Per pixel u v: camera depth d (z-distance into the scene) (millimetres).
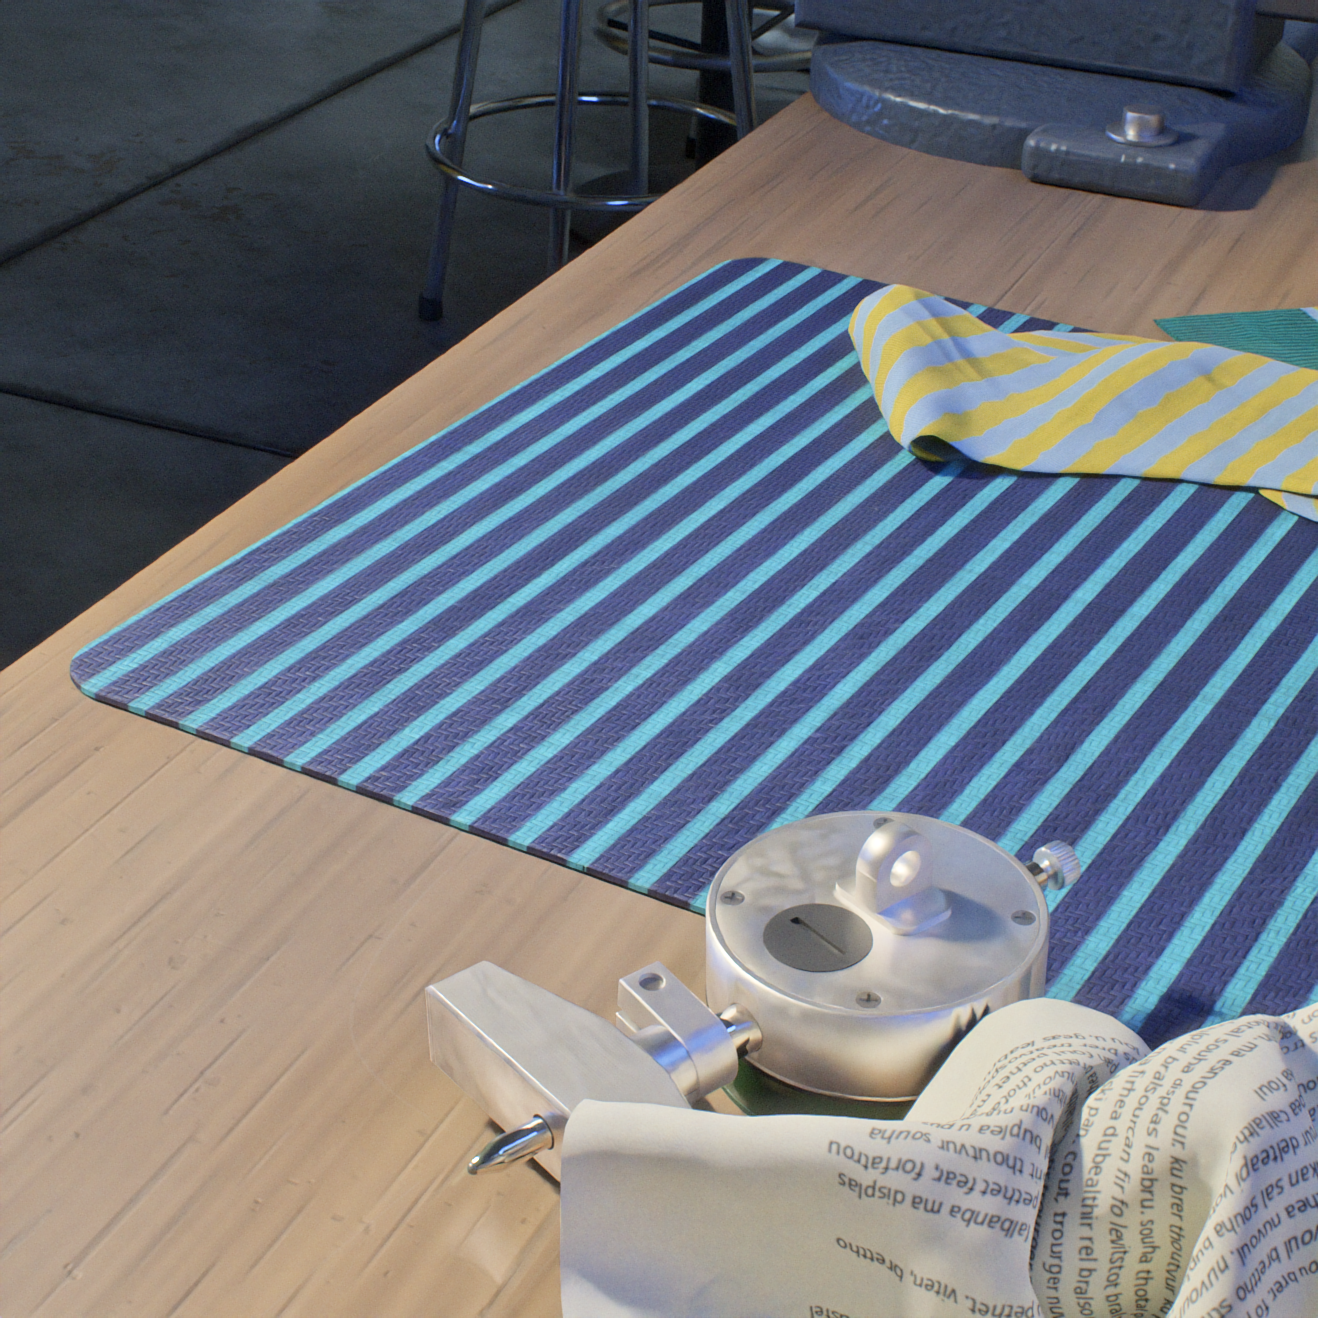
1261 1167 325
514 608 563
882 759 512
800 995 397
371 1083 421
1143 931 462
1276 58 898
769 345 701
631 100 3189
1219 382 675
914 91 860
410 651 545
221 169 3683
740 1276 358
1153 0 849
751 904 417
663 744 514
